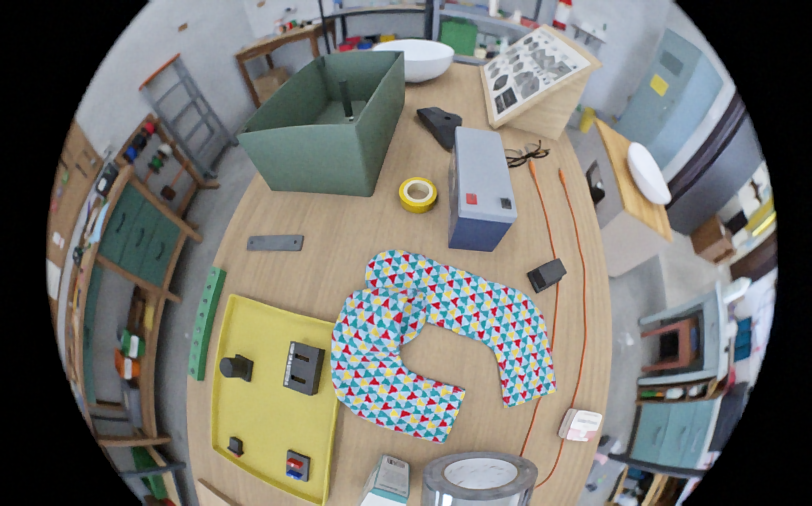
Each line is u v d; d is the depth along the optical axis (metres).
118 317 0.642
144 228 0.712
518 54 0.430
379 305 0.251
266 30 1.298
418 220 0.342
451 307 0.284
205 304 0.264
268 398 0.232
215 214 1.369
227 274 0.303
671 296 1.112
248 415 0.218
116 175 0.469
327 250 0.322
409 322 0.272
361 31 1.499
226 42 1.033
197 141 1.329
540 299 0.295
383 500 0.127
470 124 0.442
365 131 0.260
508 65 0.455
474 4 1.109
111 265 0.453
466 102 0.482
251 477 0.172
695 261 1.253
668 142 0.853
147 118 0.617
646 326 1.038
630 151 0.750
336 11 1.052
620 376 0.926
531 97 0.351
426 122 0.412
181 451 0.600
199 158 1.288
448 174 0.379
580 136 1.806
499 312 0.281
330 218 0.343
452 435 0.226
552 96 0.341
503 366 0.253
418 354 0.269
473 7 1.039
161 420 0.663
